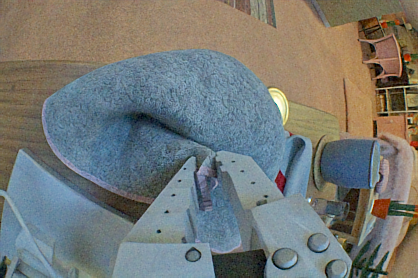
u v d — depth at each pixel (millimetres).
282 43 1053
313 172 288
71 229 106
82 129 99
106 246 121
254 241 59
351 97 1584
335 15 1231
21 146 98
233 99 119
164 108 105
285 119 161
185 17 728
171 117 109
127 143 132
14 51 351
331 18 1282
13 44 341
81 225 112
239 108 121
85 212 115
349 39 1870
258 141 134
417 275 548
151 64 103
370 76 2374
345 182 255
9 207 75
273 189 75
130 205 151
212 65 116
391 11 778
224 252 186
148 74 99
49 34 435
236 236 183
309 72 1199
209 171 100
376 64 2481
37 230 87
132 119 143
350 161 242
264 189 76
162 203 75
